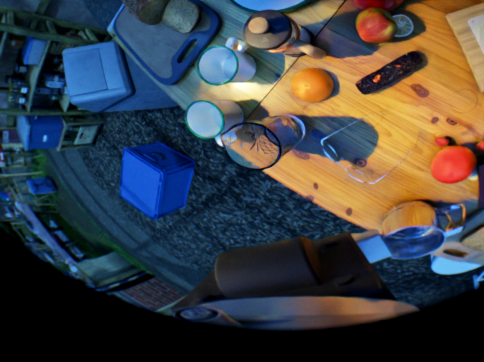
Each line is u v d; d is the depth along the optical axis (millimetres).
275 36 360
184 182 1415
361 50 455
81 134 1801
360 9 470
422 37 421
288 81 488
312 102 462
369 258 72
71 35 1495
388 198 360
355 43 462
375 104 422
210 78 480
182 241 1353
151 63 605
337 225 1080
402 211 305
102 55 1028
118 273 1084
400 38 435
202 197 1408
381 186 373
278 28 361
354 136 419
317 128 446
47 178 2166
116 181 1727
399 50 431
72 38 1341
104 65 1005
